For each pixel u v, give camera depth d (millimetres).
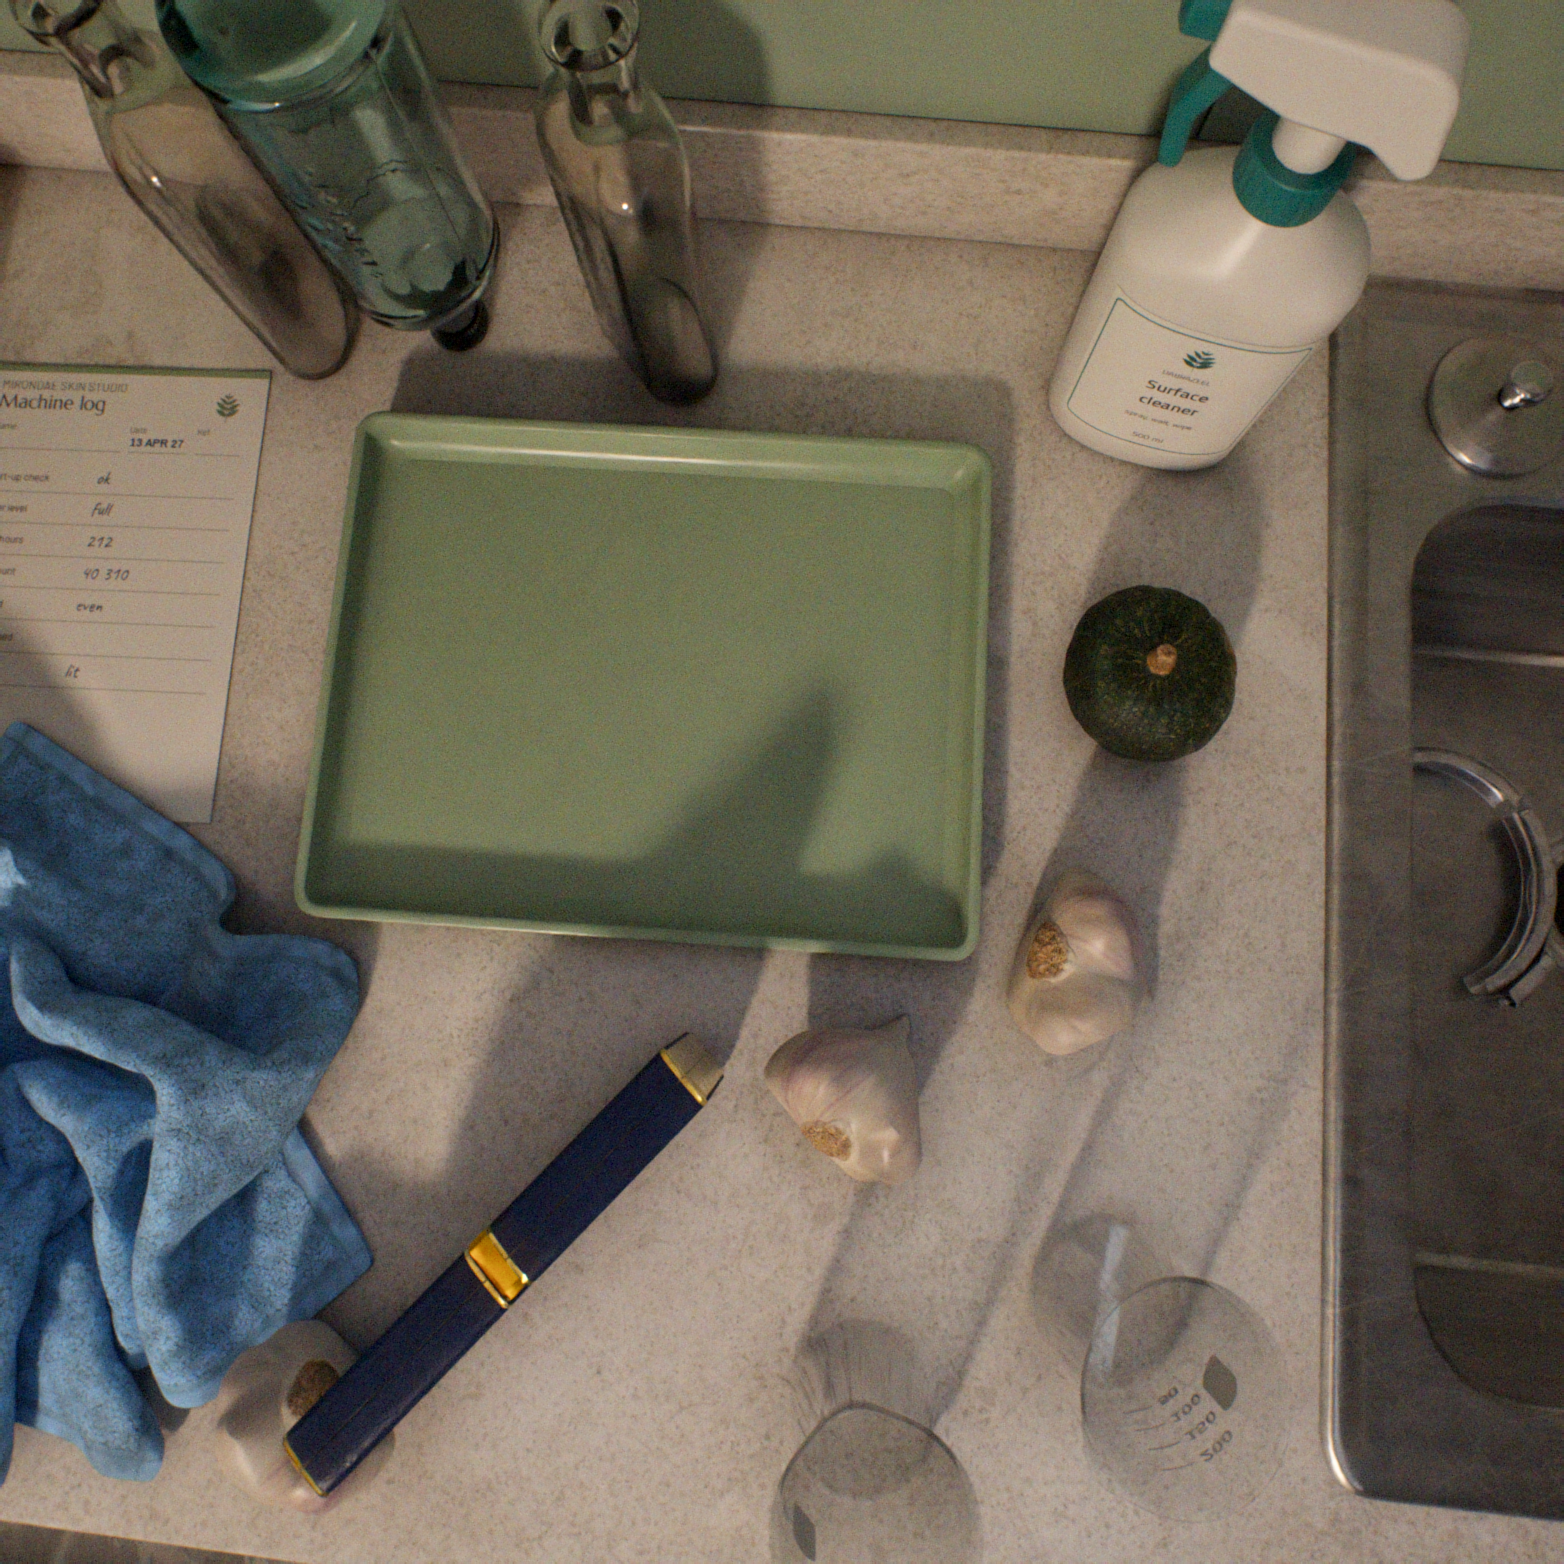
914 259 514
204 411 507
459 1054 456
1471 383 487
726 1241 441
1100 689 433
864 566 483
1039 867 464
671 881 461
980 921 461
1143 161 454
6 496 502
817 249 516
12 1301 398
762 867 461
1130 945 409
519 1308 439
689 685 475
